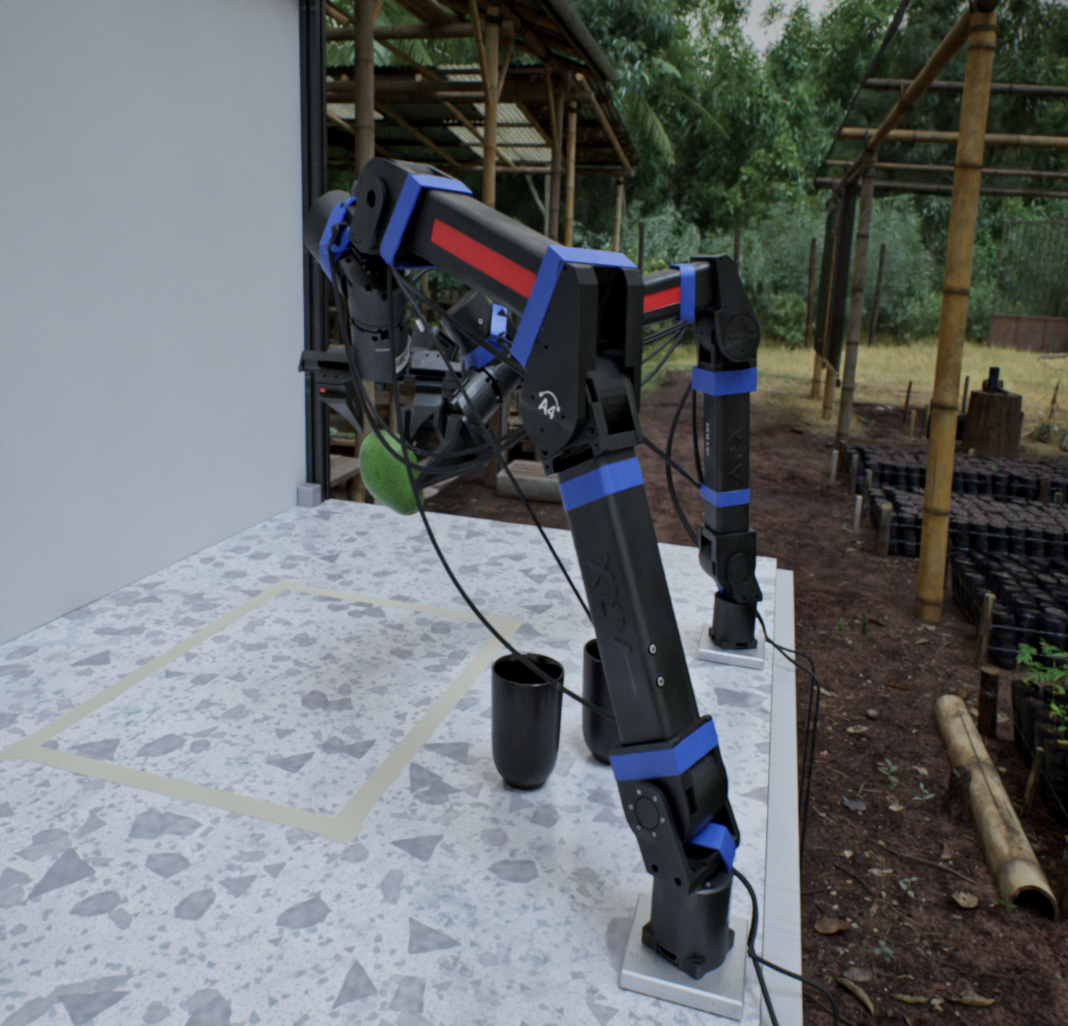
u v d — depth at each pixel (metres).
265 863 0.784
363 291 0.810
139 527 1.423
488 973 0.674
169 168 1.416
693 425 1.215
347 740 0.988
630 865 0.803
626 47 29.981
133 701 1.051
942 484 3.754
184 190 1.455
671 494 1.313
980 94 3.508
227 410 1.624
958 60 4.636
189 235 1.477
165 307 1.436
